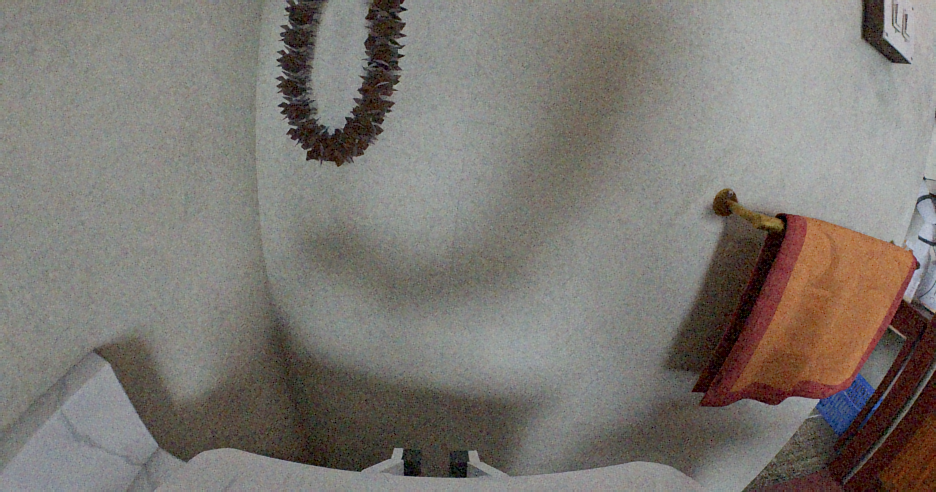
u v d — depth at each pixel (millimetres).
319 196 369
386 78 276
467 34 302
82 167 135
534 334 423
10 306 78
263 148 351
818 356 346
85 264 145
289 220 382
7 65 54
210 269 299
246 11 267
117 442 138
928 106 253
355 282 407
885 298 291
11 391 67
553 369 443
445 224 374
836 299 289
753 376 352
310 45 308
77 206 135
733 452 527
